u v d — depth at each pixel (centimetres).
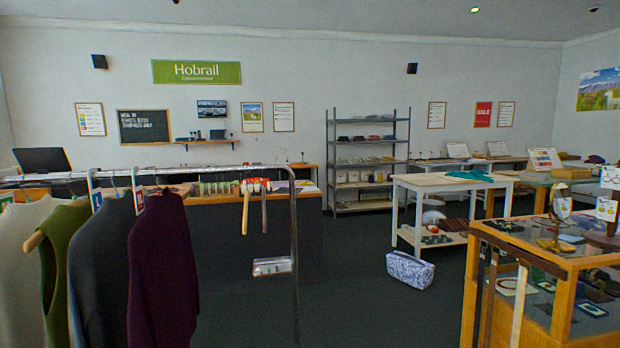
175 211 100.2
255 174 402.1
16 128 378.6
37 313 83.8
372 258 299.2
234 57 416.3
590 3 348.7
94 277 73.5
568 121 516.1
